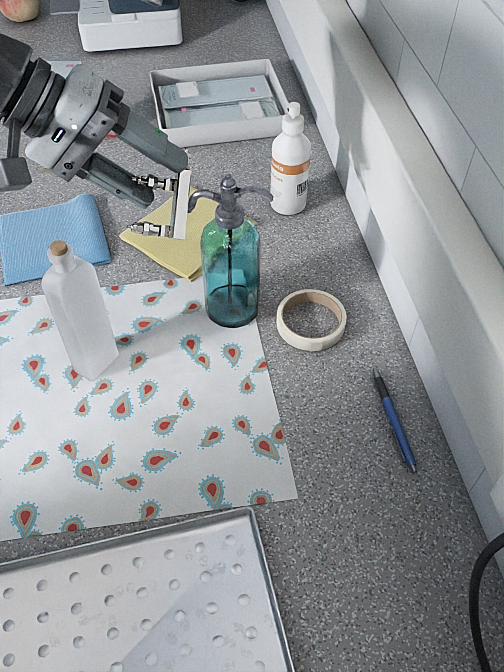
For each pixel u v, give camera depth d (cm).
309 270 87.6
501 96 50.4
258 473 68.3
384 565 62.3
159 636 57.9
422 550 63.2
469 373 53.0
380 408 73.6
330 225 93.5
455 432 68.1
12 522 64.8
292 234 92.2
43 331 80.6
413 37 65.4
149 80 118.7
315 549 63.2
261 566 61.8
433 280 57.8
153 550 62.8
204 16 135.0
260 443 70.6
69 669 56.1
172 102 111.3
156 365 77.3
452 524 64.9
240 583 60.8
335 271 87.5
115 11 118.5
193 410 73.3
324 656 57.1
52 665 56.3
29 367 77.0
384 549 63.2
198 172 101.3
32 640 57.6
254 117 106.7
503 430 48.4
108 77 119.4
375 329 81.1
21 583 60.8
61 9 123.4
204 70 115.2
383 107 68.5
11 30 130.8
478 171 55.7
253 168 102.0
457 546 63.5
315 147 105.6
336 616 59.3
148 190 66.5
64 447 70.2
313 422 72.4
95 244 88.8
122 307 83.2
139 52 125.3
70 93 54.1
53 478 67.9
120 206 96.0
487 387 50.1
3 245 89.8
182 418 72.6
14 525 64.6
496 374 48.3
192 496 66.6
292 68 121.6
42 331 80.6
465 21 54.5
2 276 86.7
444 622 59.0
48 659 56.6
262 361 77.7
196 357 78.1
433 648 57.6
